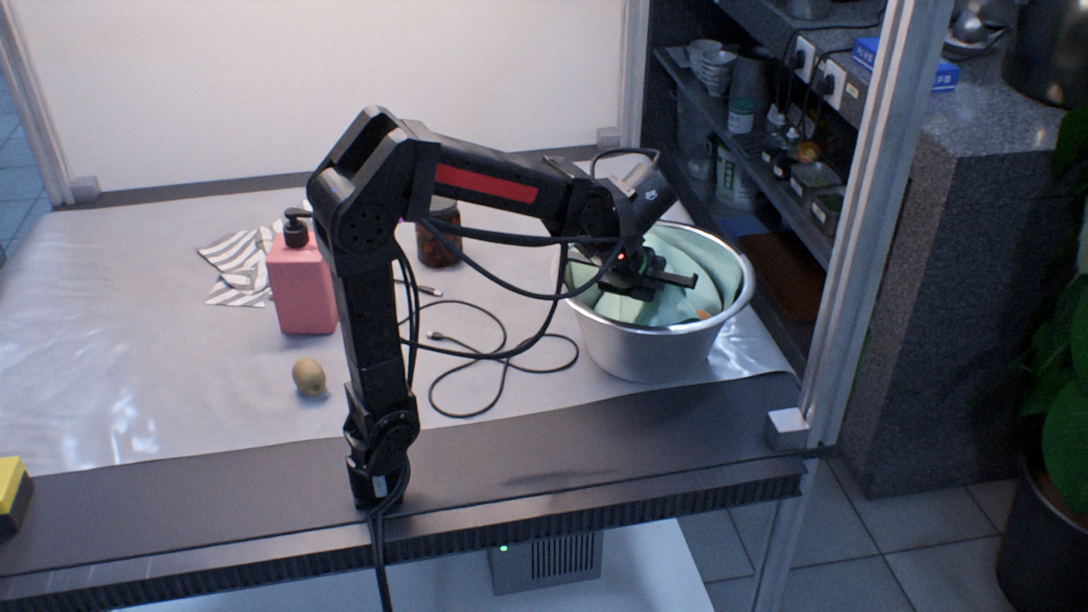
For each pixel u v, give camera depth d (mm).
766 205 3010
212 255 1382
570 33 1583
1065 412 1401
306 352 1189
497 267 1361
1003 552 1819
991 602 1817
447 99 1608
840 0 2263
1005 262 1679
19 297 1293
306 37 1490
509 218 1485
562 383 1136
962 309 1733
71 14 1390
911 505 2037
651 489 991
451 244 774
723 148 2899
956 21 1951
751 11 2328
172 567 903
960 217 1593
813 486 2088
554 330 1229
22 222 3131
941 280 1676
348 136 781
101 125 1503
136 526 943
